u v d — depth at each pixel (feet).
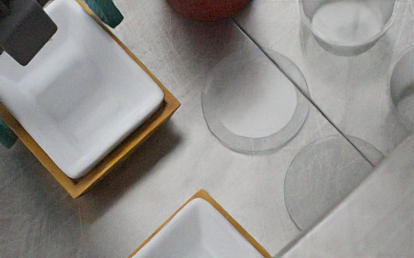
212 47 2.497
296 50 2.475
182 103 2.446
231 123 2.416
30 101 2.392
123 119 2.359
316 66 2.454
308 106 2.416
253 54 2.480
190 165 2.384
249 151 2.385
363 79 2.430
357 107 2.404
